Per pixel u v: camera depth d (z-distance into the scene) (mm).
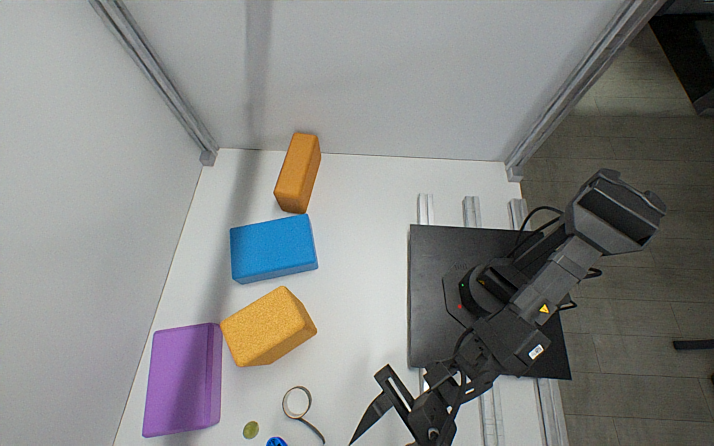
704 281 1743
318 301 856
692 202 1945
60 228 573
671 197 1962
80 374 632
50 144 546
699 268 1773
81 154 606
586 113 2256
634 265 1788
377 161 1042
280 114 905
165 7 640
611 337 1633
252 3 619
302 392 766
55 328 575
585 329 1652
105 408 701
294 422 740
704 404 1501
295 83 796
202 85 826
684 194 1969
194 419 681
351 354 799
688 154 2092
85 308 635
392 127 919
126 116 711
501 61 695
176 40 708
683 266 1780
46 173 542
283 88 814
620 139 2155
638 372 1563
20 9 488
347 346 807
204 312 850
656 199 436
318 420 741
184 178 949
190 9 640
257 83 805
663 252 1816
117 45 674
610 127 2199
